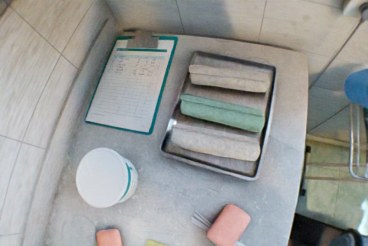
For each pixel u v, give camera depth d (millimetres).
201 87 530
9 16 305
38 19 375
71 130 551
